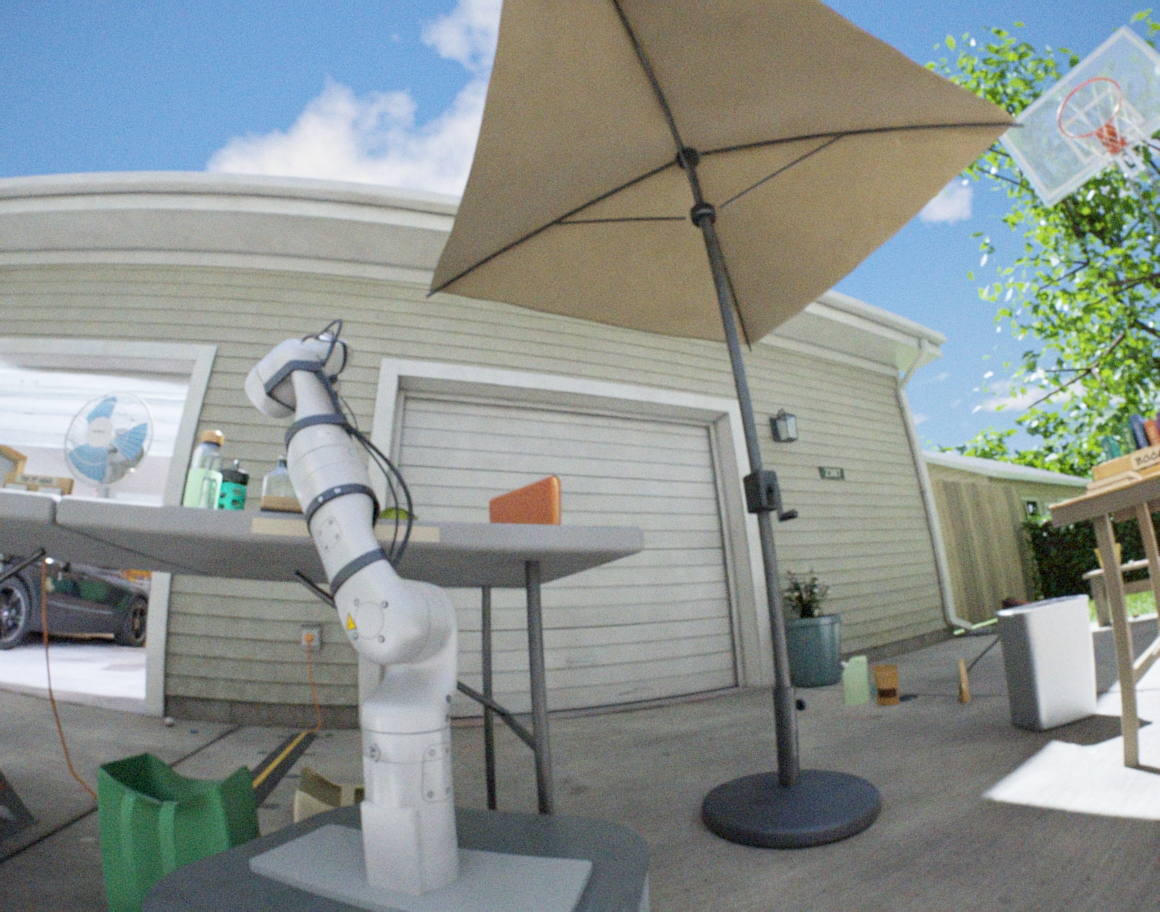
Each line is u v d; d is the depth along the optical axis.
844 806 0.936
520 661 2.870
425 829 0.387
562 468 3.398
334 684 2.279
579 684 2.941
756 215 2.022
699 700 2.925
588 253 2.199
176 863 0.476
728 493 3.697
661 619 3.278
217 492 0.838
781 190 1.873
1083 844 0.518
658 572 3.388
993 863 0.586
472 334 3.248
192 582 2.161
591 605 3.145
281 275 2.883
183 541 0.578
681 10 1.087
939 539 4.208
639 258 2.240
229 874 0.336
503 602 2.959
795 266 2.178
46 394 2.720
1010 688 1.325
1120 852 0.442
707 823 1.040
